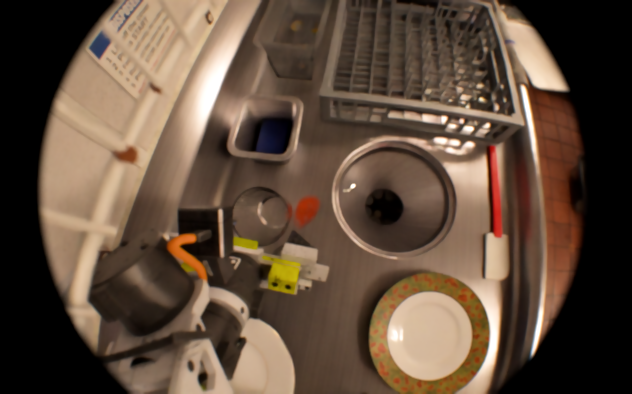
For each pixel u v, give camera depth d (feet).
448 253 1.748
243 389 1.533
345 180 2.141
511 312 1.567
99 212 0.214
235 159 2.112
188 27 0.288
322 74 2.341
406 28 2.364
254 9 2.042
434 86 2.215
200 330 0.458
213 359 0.450
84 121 0.176
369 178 2.283
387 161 2.216
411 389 1.424
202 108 1.676
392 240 2.035
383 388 1.498
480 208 1.831
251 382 1.546
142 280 0.446
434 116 2.113
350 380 1.532
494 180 1.859
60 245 0.927
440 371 1.463
